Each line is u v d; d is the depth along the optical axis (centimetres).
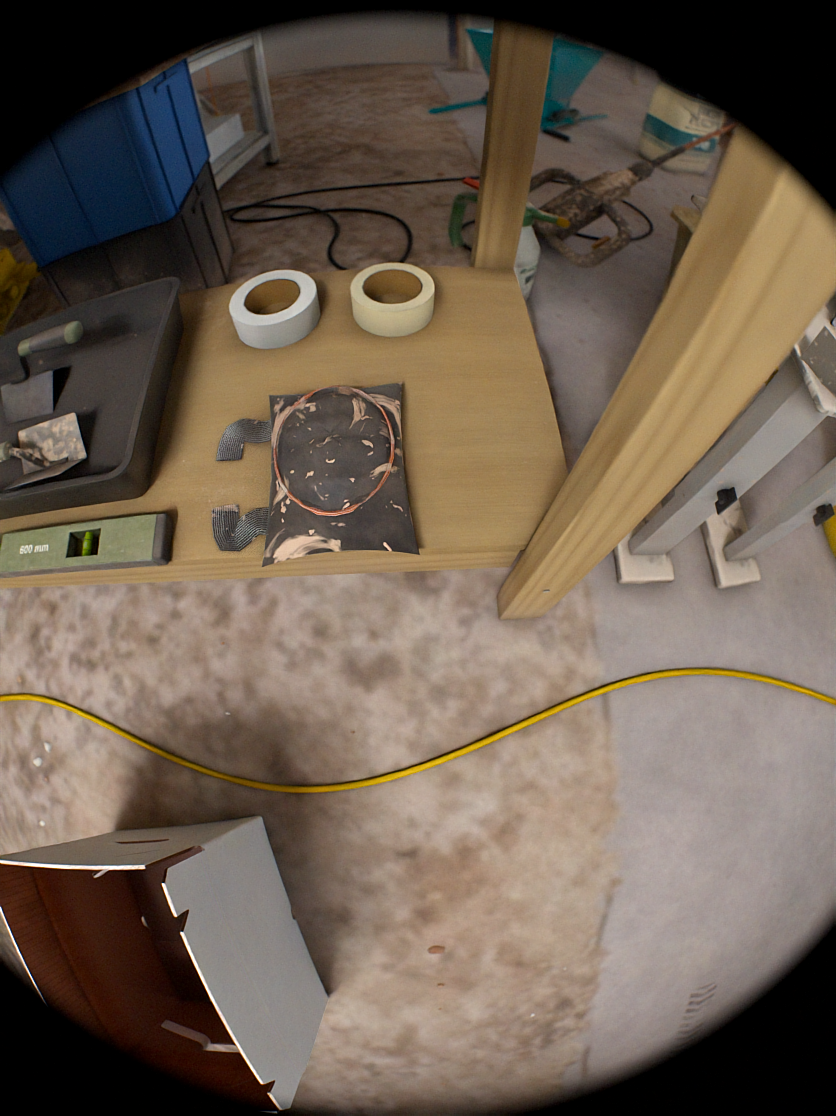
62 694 68.6
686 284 17.9
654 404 23.9
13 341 58.8
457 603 73.2
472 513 55.6
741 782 63.1
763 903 55.0
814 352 25.8
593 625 71.9
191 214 68.9
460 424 59.2
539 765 65.9
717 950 53.0
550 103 121.4
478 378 61.4
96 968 39.1
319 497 50.9
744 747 64.9
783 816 60.3
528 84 35.9
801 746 64.0
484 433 58.8
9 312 86.8
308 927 58.4
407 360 62.4
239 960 37.0
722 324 17.2
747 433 39.7
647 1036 47.8
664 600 72.9
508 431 58.9
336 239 99.0
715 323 17.3
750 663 69.2
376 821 63.8
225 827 54.9
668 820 62.2
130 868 32.3
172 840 47.2
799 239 11.2
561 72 102.8
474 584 74.0
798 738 64.5
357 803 64.6
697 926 55.4
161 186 55.1
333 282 67.7
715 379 21.1
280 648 71.3
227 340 64.4
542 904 59.1
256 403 60.6
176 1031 37.4
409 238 98.1
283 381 61.6
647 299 94.2
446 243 98.6
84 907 44.8
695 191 118.5
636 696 68.5
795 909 53.3
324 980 55.2
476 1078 47.3
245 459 58.1
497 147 46.7
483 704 68.7
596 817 63.1
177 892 33.3
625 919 57.3
